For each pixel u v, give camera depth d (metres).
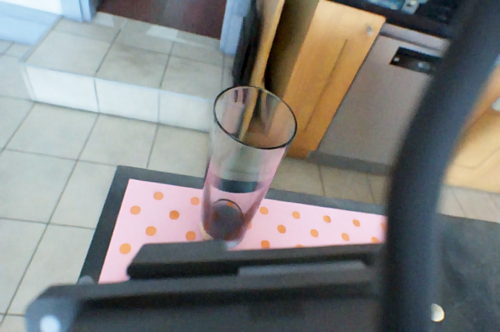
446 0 1.422
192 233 0.364
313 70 1.332
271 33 1.210
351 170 1.889
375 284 0.079
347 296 0.079
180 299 0.076
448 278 0.417
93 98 1.602
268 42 1.237
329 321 0.069
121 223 0.350
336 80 1.369
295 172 1.758
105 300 0.075
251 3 1.501
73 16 1.757
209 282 0.080
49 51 1.548
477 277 0.430
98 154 1.501
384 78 1.365
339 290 0.078
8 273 1.086
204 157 1.660
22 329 0.996
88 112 1.656
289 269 0.091
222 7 2.367
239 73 1.548
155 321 0.071
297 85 1.387
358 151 1.705
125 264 0.322
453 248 0.454
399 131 1.598
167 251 0.100
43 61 1.491
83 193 1.352
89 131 1.577
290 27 1.481
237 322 0.070
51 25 1.689
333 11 1.149
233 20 1.786
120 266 0.320
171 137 1.692
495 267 0.450
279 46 1.664
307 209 0.430
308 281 0.079
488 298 0.412
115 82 1.529
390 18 1.157
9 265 1.102
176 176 0.412
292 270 0.091
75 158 1.454
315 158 1.823
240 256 0.095
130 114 1.683
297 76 1.353
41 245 1.172
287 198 0.435
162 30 1.940
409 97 1.441
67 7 1.720
